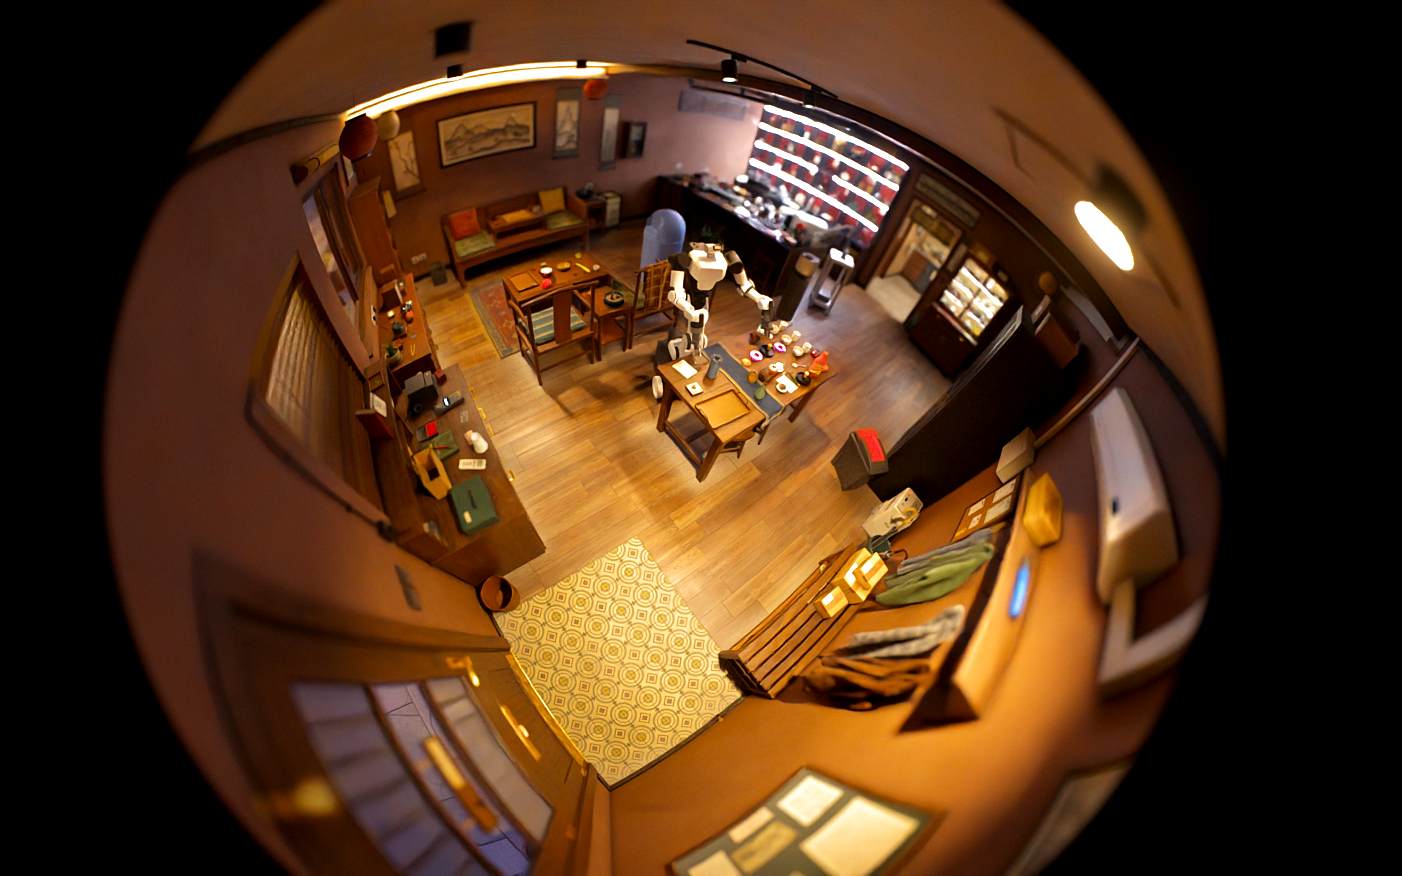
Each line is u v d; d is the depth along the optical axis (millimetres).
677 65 2016
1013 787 188
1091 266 566
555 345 2816
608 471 2753
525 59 1458
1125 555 249
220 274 267
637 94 3254
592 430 2928
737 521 2686
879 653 1139
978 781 293
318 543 620
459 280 3655
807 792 708
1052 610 513
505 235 3806
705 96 3665
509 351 3268
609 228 4984
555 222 3996
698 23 503
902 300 5541
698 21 480
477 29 399
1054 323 1115
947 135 734
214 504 252
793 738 1120
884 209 4103
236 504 326
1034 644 496
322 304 1086
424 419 1850
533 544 2097
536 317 2914
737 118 4277
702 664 2095
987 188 1050
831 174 4354
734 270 2355
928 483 2439
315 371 976
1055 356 1191
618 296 2923
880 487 2923
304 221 834
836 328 4370
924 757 519
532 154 3366
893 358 4296
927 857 192
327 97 394
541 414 2938
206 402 262
